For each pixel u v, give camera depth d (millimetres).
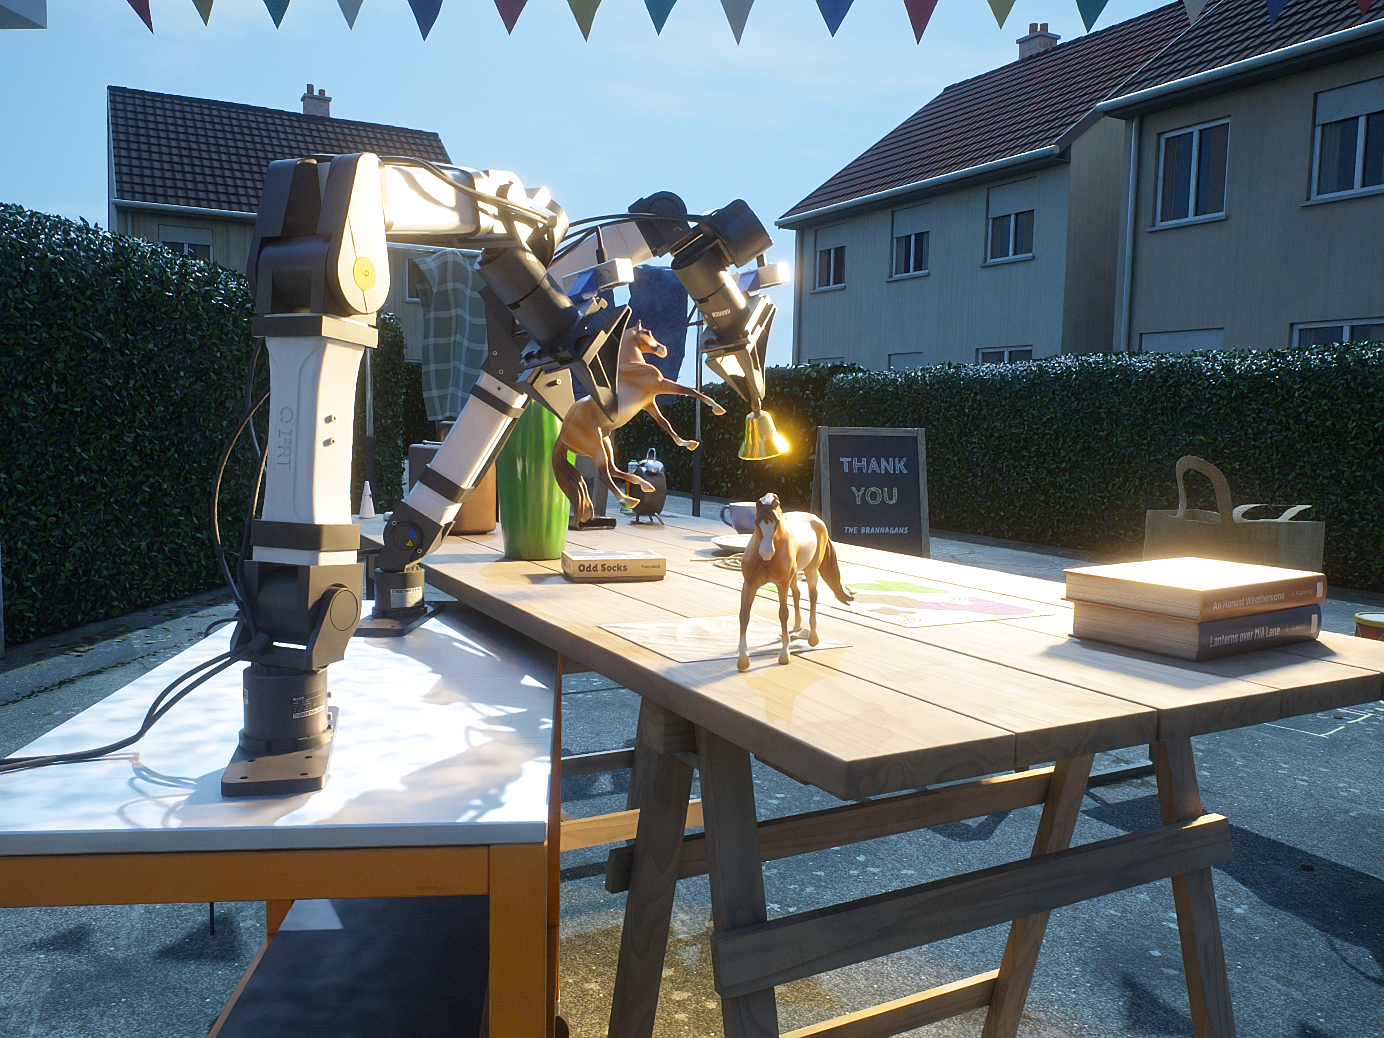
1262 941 2060
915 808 1297
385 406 7909
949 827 2609
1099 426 8286
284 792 775
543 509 1609
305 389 845
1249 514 7241
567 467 1183
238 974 1862
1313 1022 1781
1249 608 1044
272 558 853
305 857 720
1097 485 8342
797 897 2209
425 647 1268
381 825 722
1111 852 1153
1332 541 6781
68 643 4412
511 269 1103
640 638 1061
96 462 4735
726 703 829
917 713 812
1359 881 2345
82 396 4613
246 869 716
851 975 1902
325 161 905
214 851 716
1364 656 1052
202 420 5512
